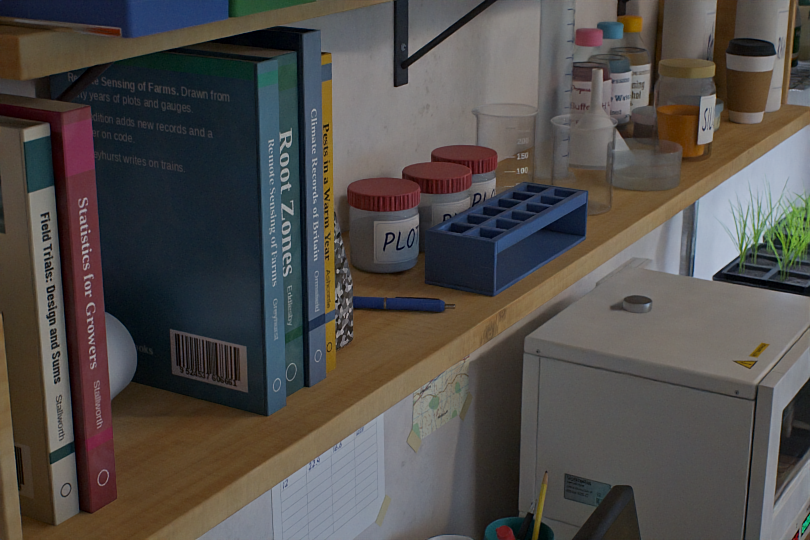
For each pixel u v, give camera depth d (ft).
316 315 3.343
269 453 3.029
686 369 5.143
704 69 5.419
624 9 6.396
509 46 5.464
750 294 5.929
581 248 4.447
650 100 6.707
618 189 5.137
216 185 3.104
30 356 2.624
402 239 4.168
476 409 5.735
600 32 5.734
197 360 3.274
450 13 5.011
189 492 2.856
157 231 3.230
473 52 5.211
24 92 3.287
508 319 3.951
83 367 2.673
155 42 2.465
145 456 3.013
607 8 6.255
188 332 3.265
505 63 5.458
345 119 4.519
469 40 5.169
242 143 3.036
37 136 2.508
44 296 2.588
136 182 3.223
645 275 6.167
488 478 5.950
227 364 3.230
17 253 2.567
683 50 6.271
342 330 3.591
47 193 2.552
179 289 3.243
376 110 4.677
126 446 3.060
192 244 3.186
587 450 5.443
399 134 4.834
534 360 5.456
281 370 3.226
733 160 5.583
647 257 7.246
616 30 5.908
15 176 2.516
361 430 4.931
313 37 3.145
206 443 3.076
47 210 2.559
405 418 5.208
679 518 5.317
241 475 2.929
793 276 7.610
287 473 3.069
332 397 3.318
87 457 2.727
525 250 4.381
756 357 5.244
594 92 5.467
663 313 5.703
